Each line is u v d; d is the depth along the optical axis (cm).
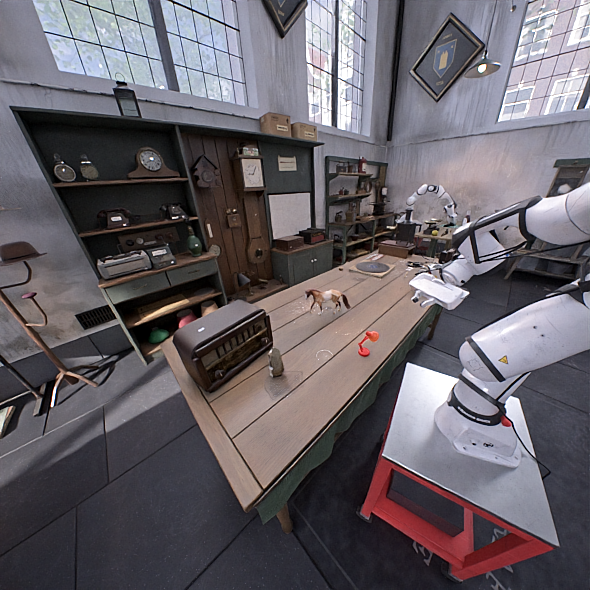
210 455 113.0
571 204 36.1
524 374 40.8
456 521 62.7
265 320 75.7
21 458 110.3
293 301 116.0
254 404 60.3
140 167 149.0
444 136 329.5
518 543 42.8
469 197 337.3
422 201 392.4
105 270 141.9
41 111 104.8
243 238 245.0
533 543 39.7
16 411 138.3
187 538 82.6
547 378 143.3
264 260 270.2
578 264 243.8
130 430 126.4
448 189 354.6
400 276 140.4
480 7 245.3
